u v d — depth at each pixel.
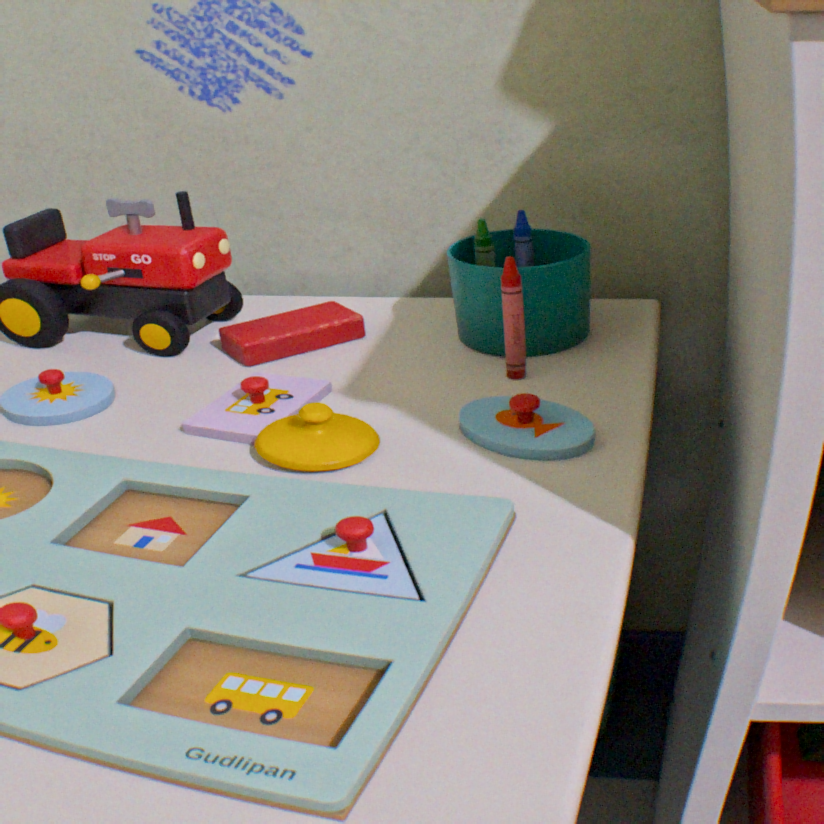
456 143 0.700
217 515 0.455
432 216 0.728
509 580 0.384
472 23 0.661
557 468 0.468
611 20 0.630
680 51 0.623
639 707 0.823
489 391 0.560
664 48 0.626
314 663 0.341
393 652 0.331
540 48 0.653
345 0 0.682
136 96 0.763
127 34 0.744
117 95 0.768
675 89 0.634
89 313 0.694
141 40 0.743
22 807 0.276
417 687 0.314
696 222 0.666
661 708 0.815
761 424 0.365
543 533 0.415
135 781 0.288
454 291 0.616
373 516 0.428
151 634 0.356
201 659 0.349
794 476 0.320
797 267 0.292
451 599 0.359
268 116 0.736
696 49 0.619
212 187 0.775
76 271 0.679
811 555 0.474
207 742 0.292
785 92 0.287
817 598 0.437
